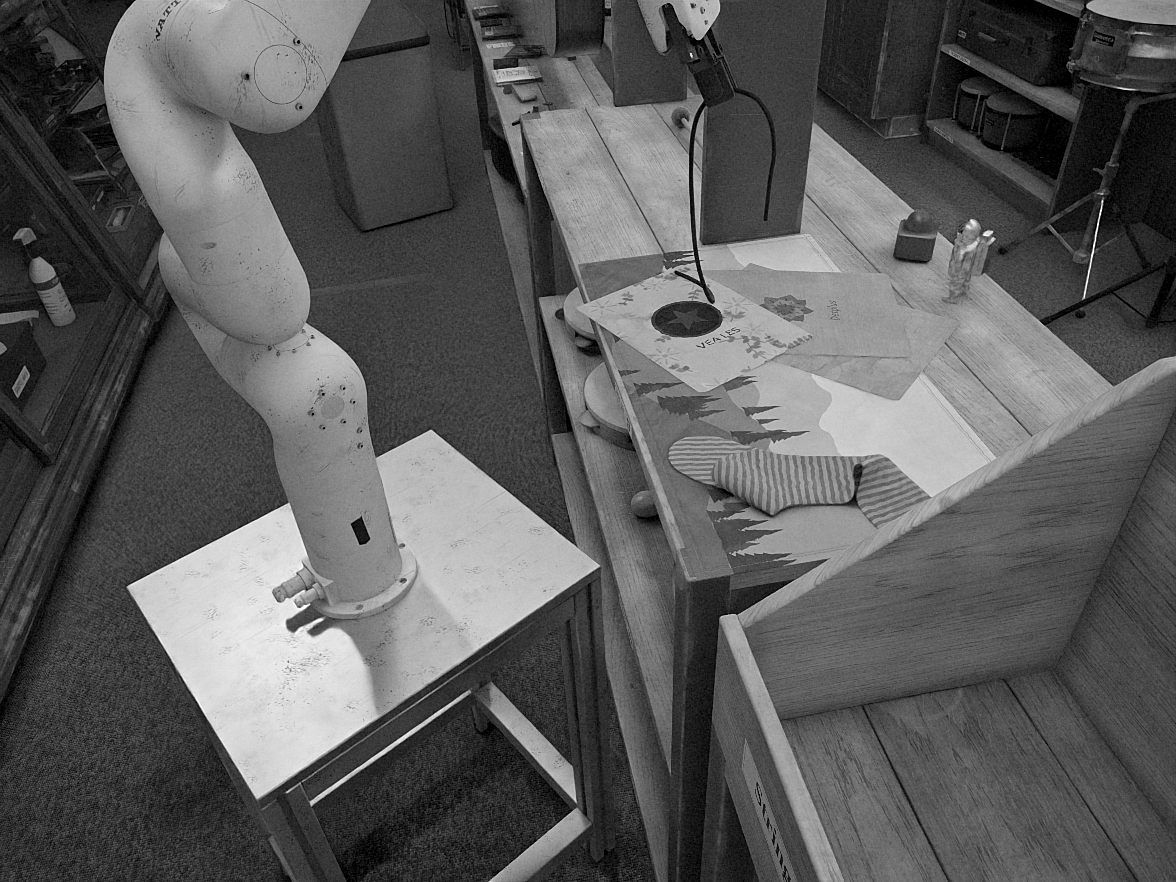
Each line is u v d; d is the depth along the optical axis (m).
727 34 1.039
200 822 1.481
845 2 3.719
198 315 0.823
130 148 0.644
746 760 0.619
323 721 0.853
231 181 0.665
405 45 2.937
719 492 0.816
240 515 2.075
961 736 0.699
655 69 1.634
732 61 1.059
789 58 1.069
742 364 0.973
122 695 1.691
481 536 1.041
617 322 1.056
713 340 1.011
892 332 1.007
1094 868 0.615
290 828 0.843
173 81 0.626
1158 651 0.616
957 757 0.685
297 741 0.838
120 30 0.640
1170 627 0.601
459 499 1.093
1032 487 0.594
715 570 0.741
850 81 3.779
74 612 1.863
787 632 0.645
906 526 0.600
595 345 1.670
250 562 1.026
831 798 0.664
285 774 0.811
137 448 2.296
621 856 1.402
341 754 0.846
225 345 0.838
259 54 0.574
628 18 1.571
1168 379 0.553
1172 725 0.613
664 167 1.426
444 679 0.896
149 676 1.723
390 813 1.478
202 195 0.655
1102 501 0.615
